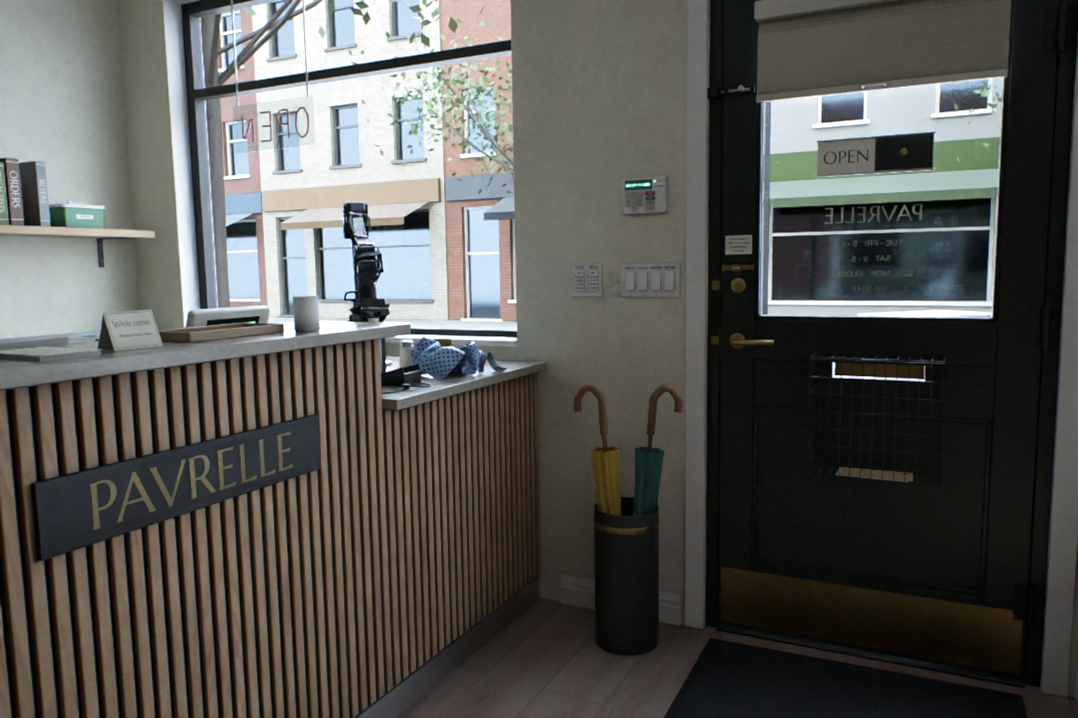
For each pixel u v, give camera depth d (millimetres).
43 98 3424
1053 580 2273
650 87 2648
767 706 2260
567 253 2844
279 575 1814
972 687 2350
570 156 2799
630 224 2729
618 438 2833
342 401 1975
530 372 2794
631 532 2530
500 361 2939
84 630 1395
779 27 2438
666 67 2617
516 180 2902
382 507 2133
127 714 1476
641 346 2759
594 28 2711
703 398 2668
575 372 2880
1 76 3270
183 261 3728
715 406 2687
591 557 2931
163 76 3631
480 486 2588
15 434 1284
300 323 1827
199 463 1585
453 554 2457
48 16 3431
